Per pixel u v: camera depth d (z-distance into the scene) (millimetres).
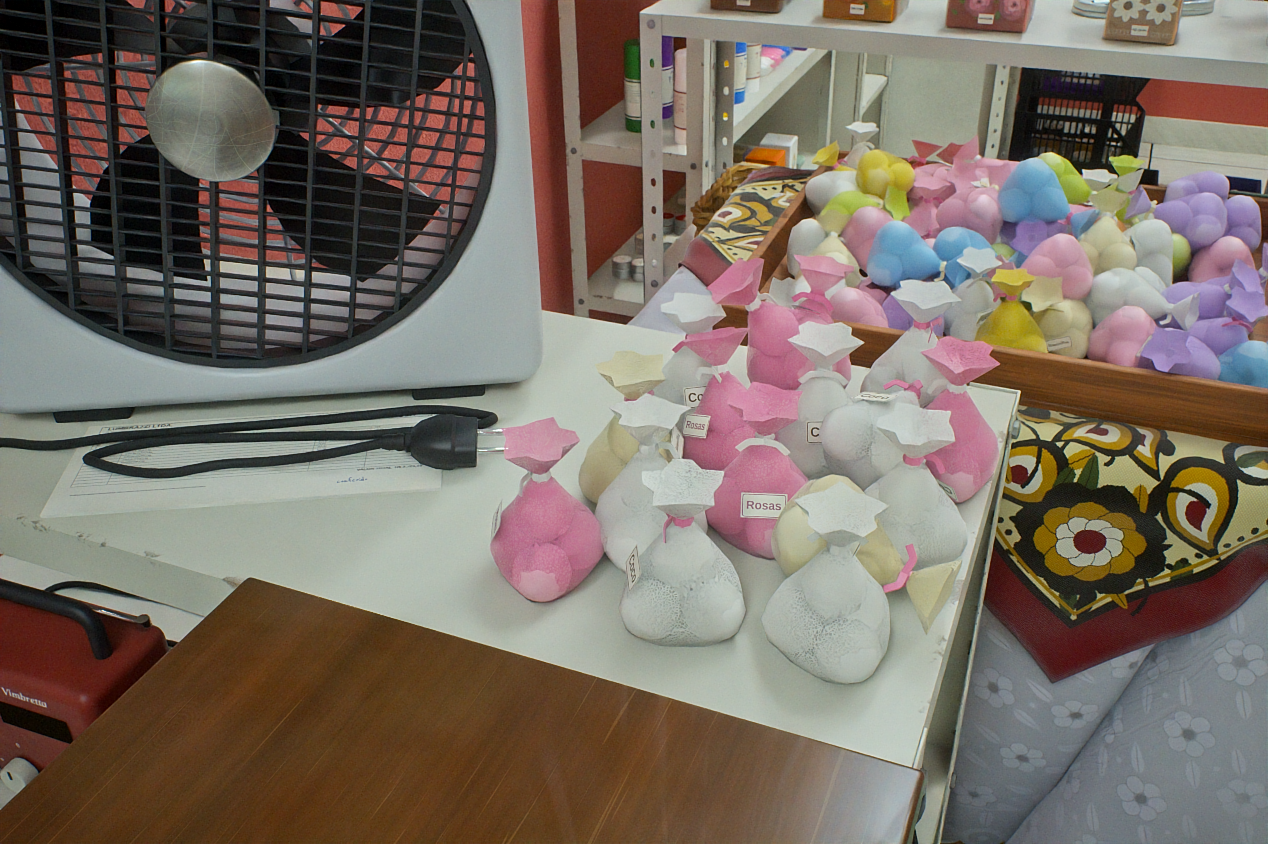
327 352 697
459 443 644
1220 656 1003
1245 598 967
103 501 634
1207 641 1009
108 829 415
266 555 595
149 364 686
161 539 608
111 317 686
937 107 3065
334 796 426
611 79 2232
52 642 808
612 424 608
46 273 656
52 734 795
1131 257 1075
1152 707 1056
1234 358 970
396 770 435
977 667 1140
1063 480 964
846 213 1196
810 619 500
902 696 506
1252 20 1401
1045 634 1047
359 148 635
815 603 503
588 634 542
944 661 543
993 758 1173
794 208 1266
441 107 1700
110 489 643
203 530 614
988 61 1358
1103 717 1117
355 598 566
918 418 552
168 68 603
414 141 758
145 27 653
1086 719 1106
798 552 528
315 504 632
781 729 491
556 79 2020
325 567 587
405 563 588
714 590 524
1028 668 1106
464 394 721
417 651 489
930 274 1098
